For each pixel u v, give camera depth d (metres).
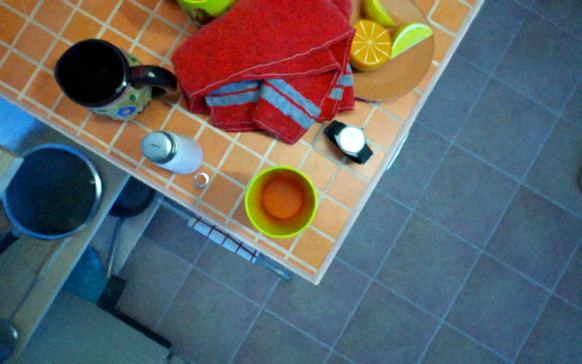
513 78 1.427
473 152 1.414
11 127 0.731
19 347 0.804
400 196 1.405
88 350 1.058
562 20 1.438
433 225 1.401
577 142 1.419
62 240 0.800
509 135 1.418
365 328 1.384
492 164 1.413
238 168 0.474
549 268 1.398
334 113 0.455
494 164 1.413
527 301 1.392
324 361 1.379
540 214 1.406
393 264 1.394
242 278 1.387
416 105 0.479
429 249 1.398
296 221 0.406
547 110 1.423
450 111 1.420
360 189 0.474
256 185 0.380
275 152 0.475
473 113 1.420
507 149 1.416
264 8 0.390
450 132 1.416
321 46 0.413
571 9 1.440
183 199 0.471
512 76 1.427
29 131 0.782
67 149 0.770
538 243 1.402
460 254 1.398
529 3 1.440
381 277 1.392
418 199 1.406
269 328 1.381
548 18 1.438
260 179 0.376
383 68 0.471
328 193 0.474
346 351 1.380
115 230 1.073
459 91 1.423
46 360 0.941
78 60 0.402
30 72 0.477
